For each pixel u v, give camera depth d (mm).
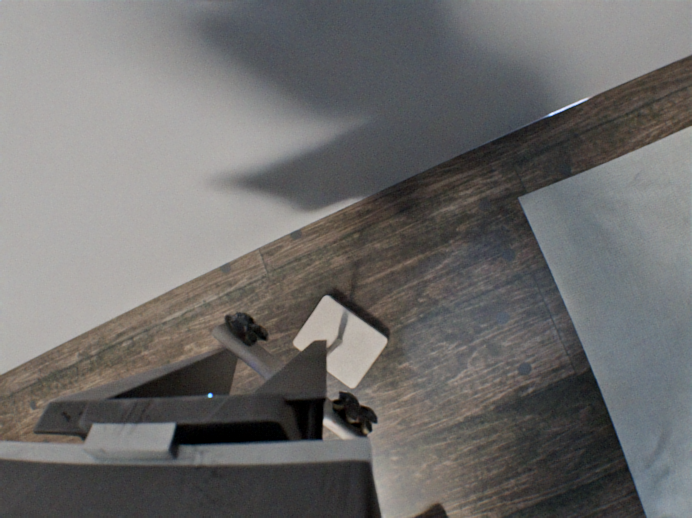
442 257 302
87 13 72
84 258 191
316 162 203
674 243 271
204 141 140
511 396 286
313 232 320
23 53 73
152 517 70
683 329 266
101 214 157
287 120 150
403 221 308
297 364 125
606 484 269
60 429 88
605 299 278
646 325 271
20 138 95
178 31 88
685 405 262
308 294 318
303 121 156
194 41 93
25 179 112
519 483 281
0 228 130
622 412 270
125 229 181
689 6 182
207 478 76
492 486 284
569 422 278
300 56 116
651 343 270
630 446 268
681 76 276
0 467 80
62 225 150
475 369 292
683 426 261
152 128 119
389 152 234
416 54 141
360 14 108
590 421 275
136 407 86
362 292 310
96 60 84
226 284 331
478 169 301
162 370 134
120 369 344
